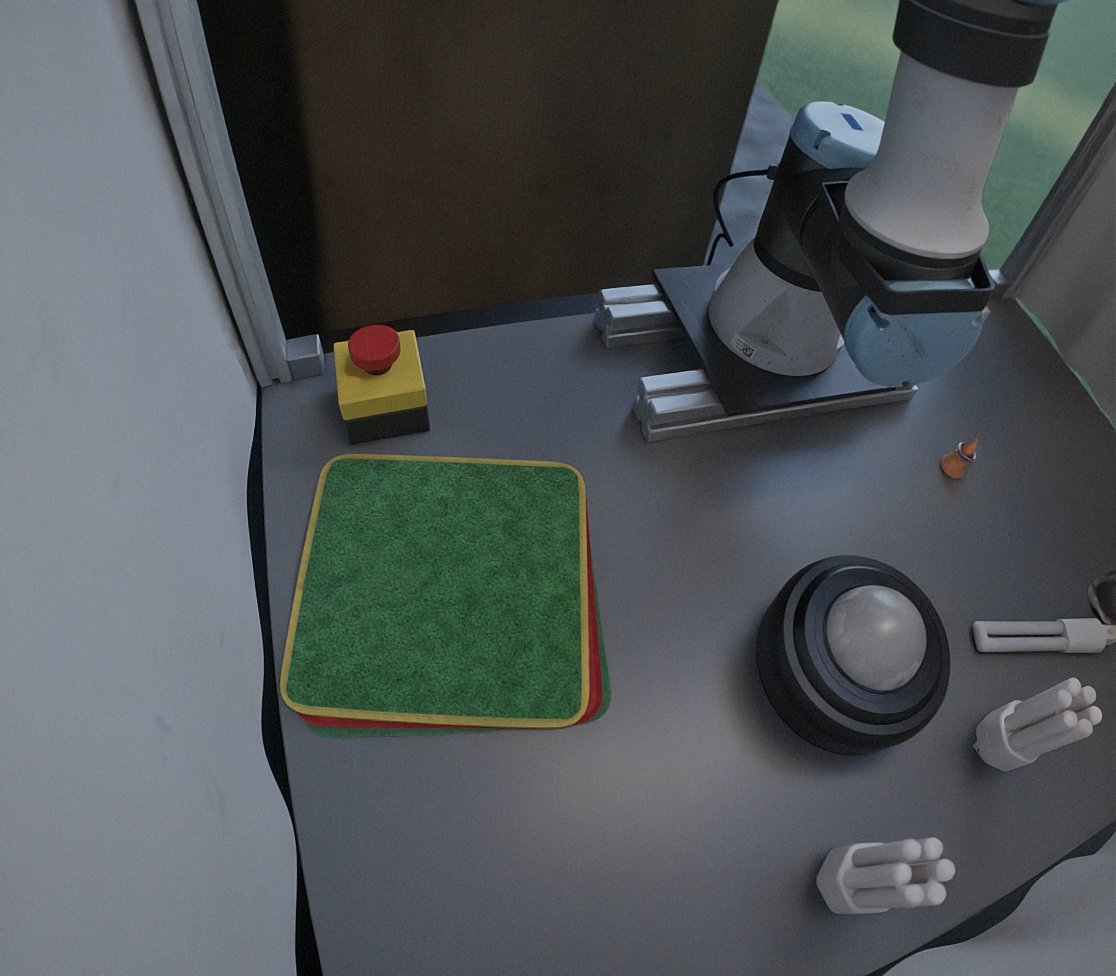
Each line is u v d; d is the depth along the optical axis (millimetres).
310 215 1185
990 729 408
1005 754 391
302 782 394
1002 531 550
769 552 517
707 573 502
